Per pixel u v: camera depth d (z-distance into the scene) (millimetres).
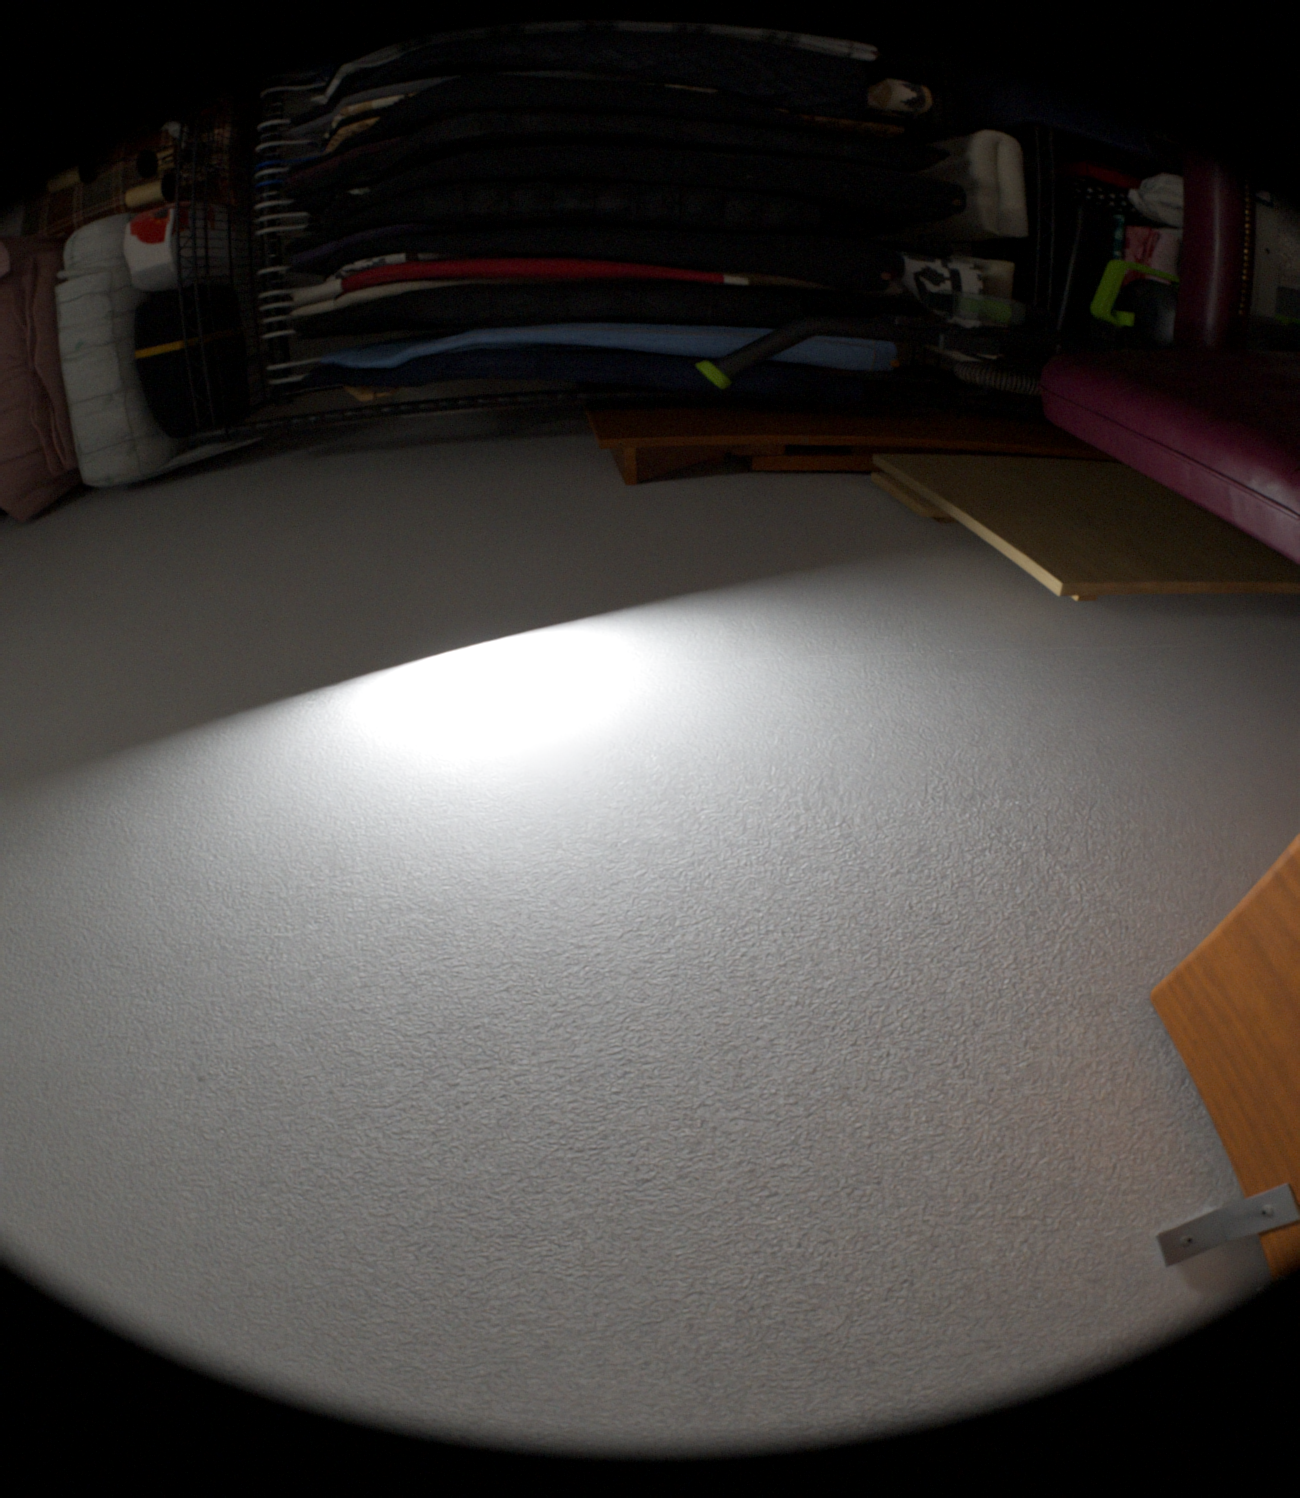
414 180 678
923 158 688
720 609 679
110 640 660
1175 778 484
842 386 973
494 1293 218
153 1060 303
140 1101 281
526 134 642
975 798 471
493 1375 179
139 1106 278
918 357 1449
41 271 730
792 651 619
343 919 391
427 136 622
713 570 750
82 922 374
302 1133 280
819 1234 243
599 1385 177
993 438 998
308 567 780
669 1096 307
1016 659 615
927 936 382
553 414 1406
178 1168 252
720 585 721
